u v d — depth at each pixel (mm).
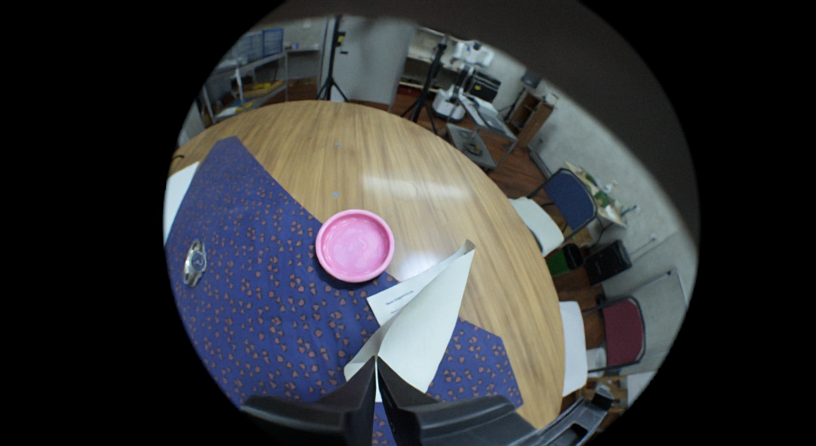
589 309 726
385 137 469
